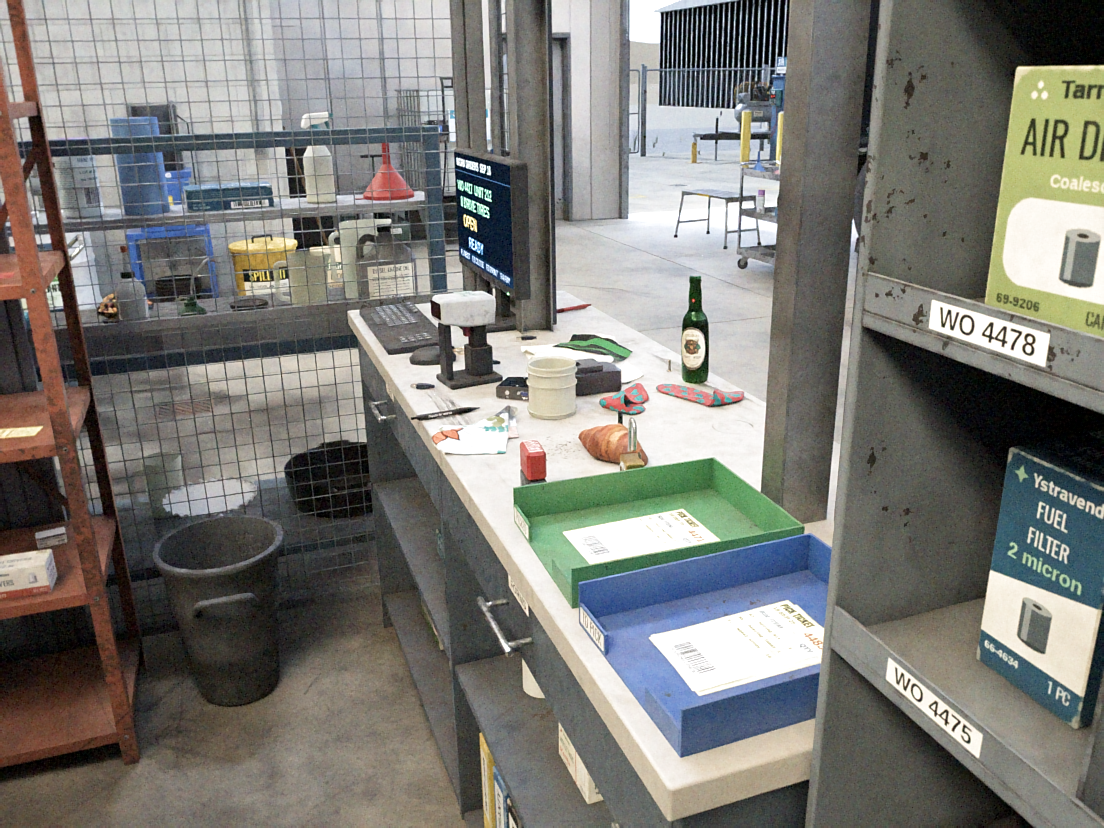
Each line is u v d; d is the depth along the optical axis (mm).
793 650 1019
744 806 887
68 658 2615
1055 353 545
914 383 749
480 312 1909
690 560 1116
